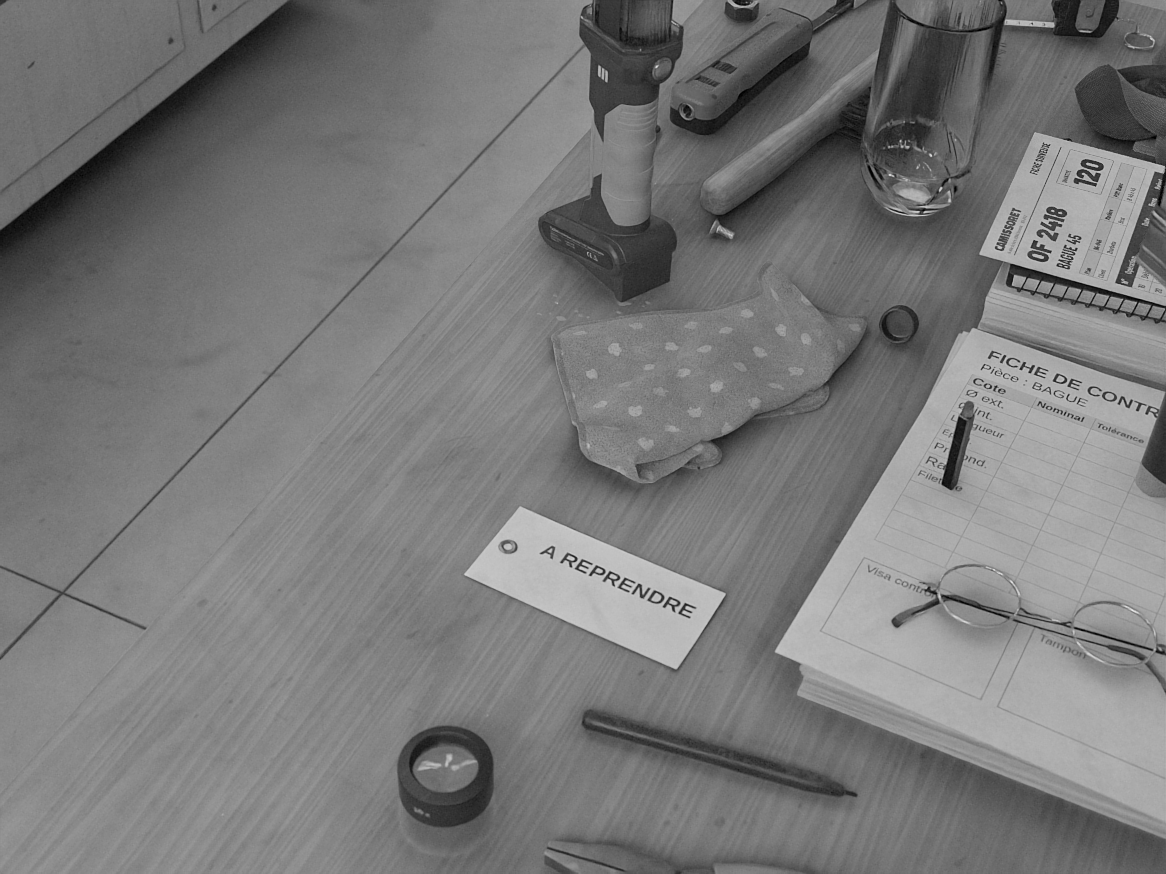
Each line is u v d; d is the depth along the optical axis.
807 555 0.955
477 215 2.614
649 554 0.951
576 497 0.982
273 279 2.485
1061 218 1.086
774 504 0.983
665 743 0.849
